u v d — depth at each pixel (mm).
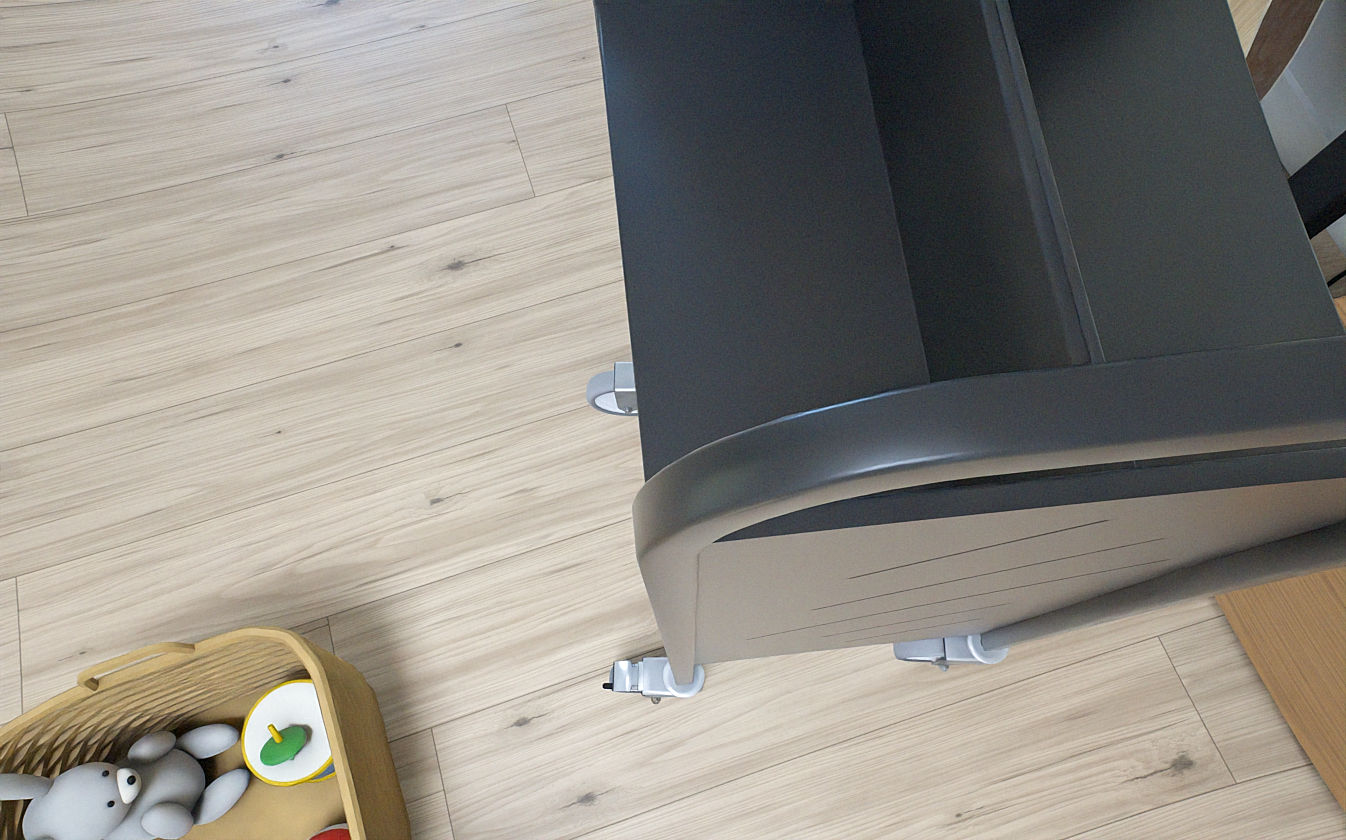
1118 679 1254
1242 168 563
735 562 443
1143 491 341
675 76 592
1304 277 538
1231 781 1215
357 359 1410
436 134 1542
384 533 1321
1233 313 537
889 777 1214
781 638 884
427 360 1409
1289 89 1468
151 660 1033
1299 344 228
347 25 1613
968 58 472
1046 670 1258
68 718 1057
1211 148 570
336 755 1000
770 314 543
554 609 1285
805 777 1214
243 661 1119
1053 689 1250
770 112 592
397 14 1621
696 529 261
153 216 1490
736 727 1234
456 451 1361
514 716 1239
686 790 1209
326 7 1625
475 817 1200
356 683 1177
